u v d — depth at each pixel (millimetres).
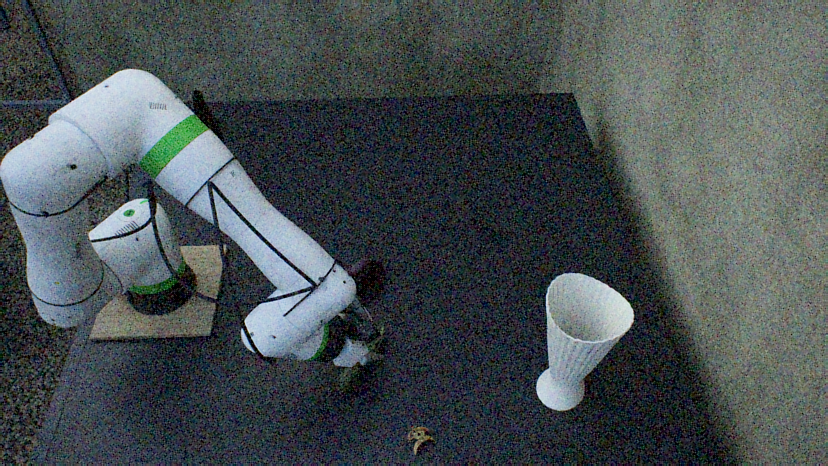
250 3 2663
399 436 1288
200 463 1248
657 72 1725
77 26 2707
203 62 2854
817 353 1110
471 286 1548
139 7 2657
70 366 1396
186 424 1303
